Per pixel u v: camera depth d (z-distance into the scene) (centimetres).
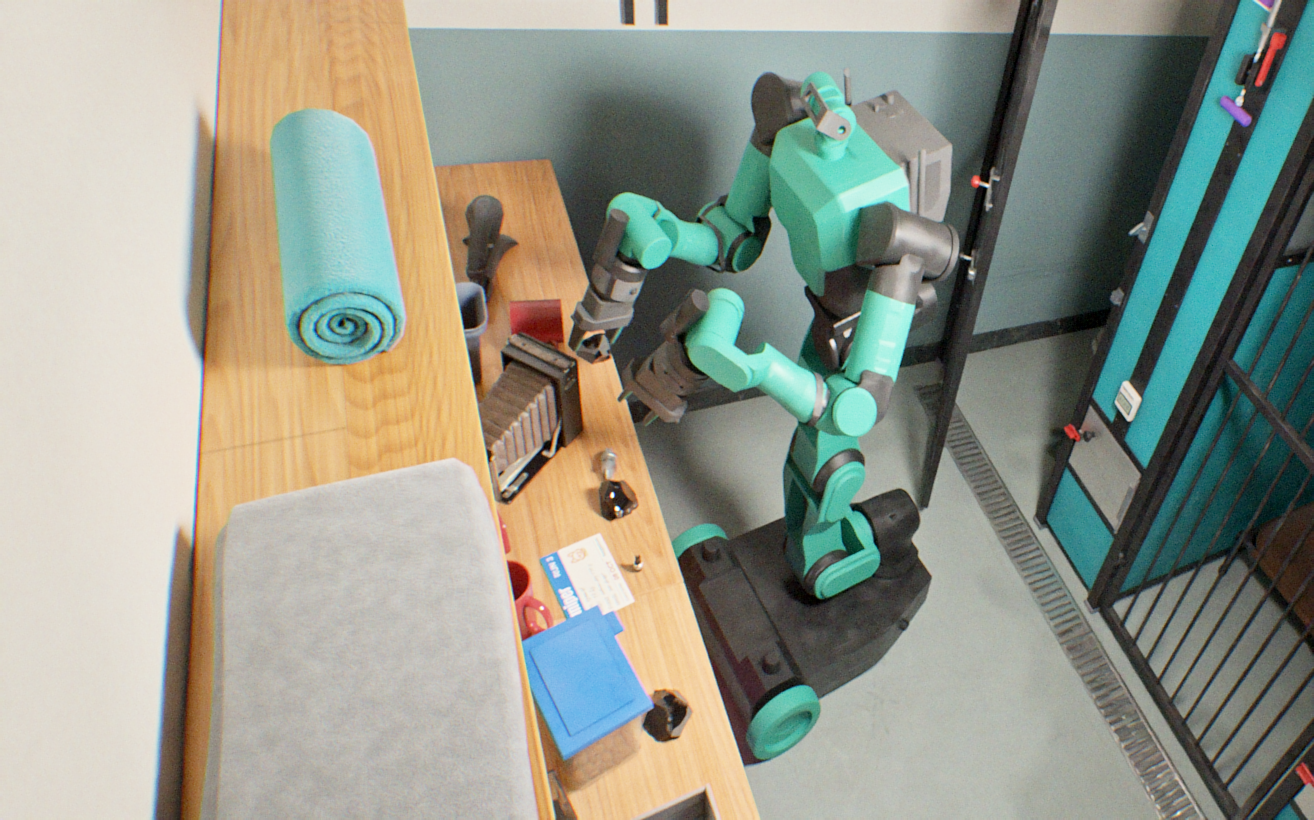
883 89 263.9
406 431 86.9
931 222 155.5
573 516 156.4
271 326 91.3
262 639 65.4
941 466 314.5
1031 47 229.9
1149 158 344.1
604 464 162.2
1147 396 248.8
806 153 161.5
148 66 86.8
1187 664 283.2
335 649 66.1
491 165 216.6
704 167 249.5
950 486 309.2
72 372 57.8
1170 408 241.4
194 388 82.6
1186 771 257.3
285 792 59.2
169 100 91.9
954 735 246.9
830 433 155.4
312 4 133.3
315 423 84.9
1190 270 225.7
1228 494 287.2
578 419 166.2
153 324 74.7
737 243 180.2
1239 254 212.0
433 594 71.0
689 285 271.2
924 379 342.9
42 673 47.5
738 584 239.1
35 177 57.6
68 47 67.2
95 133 69.6
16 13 59.0
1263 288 208.1
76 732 49.9
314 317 85.3
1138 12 296.0
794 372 150.5
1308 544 306.6
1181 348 234.1
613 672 125.3
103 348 63.5
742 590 238.2
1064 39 287.1
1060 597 296.4
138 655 59.9
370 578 70.4
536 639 125.9
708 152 247.3
